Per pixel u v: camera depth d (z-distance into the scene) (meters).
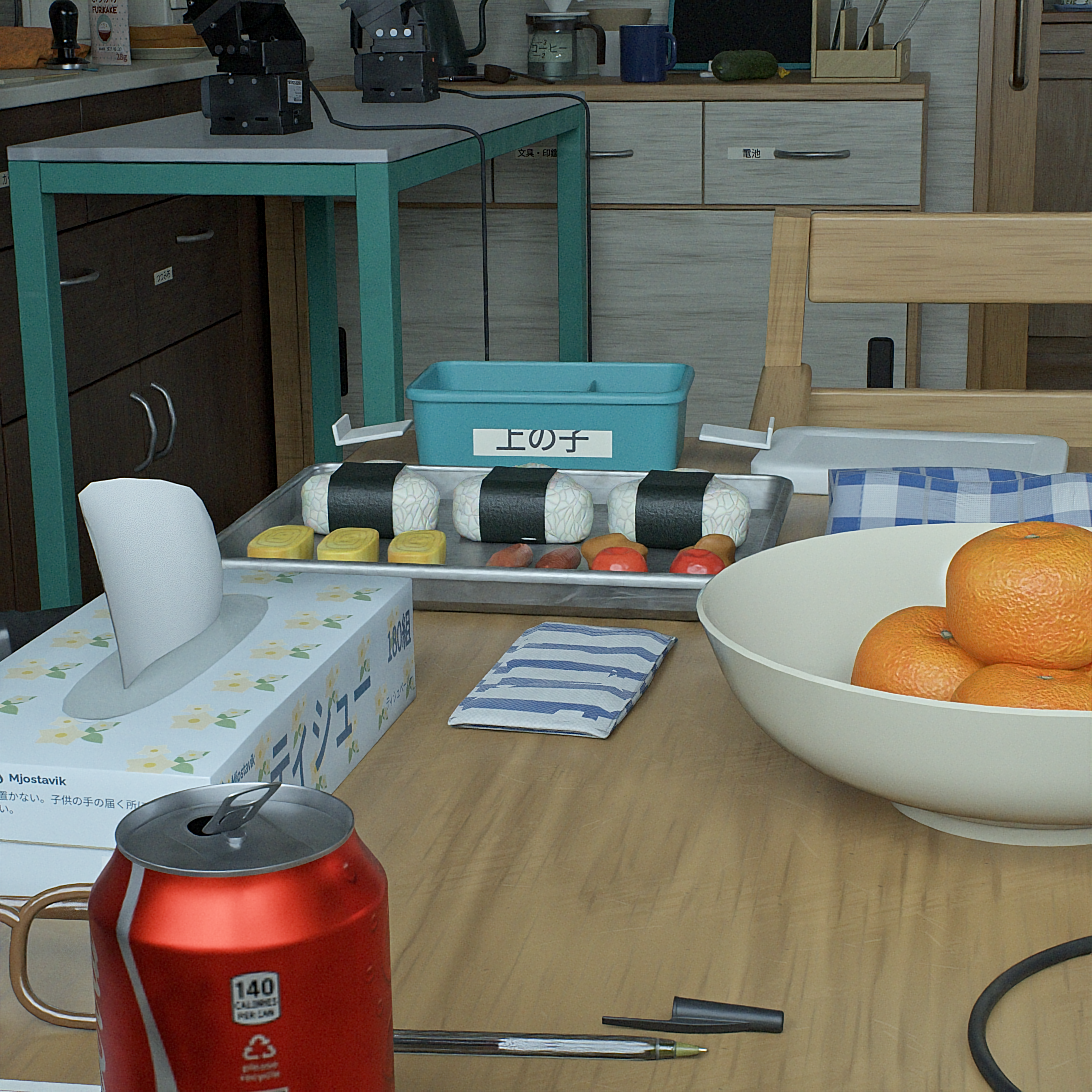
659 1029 0.628
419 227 3.692
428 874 0.740
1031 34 3.792
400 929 0.698
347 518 1.150
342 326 3.761
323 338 3.432
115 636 0.759
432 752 0.854
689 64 3.740
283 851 0.485
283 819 0.502
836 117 3.485
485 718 0.872
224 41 2.530
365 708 0.849
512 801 0.803
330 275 3.410
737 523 1.116
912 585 0.890
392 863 0.749
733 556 1.071
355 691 0.836
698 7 3.747
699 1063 0.611
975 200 3.821
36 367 2.476
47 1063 0.617
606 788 0.814
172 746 0.715
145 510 0.808
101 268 3.070
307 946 0.468
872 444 1.313
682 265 3.610
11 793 0.707
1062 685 0.738
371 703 0.856
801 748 0.740
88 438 3.045
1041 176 5.544
